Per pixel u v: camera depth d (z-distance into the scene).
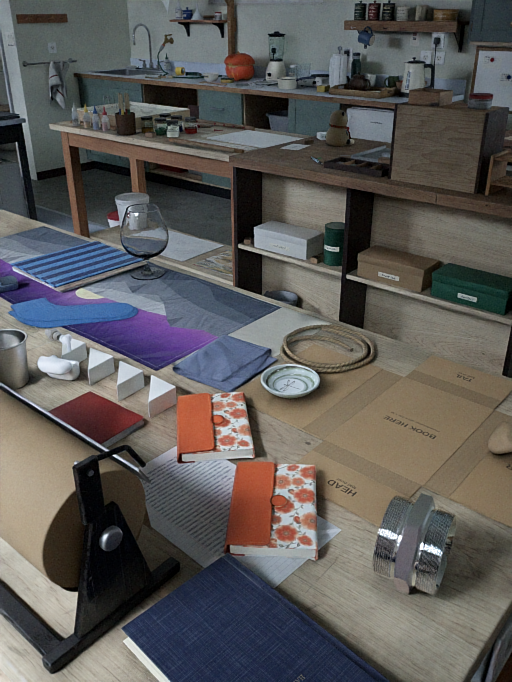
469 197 2.147
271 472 0.850
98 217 5.006
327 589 0.708
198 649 0.617
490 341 2.481
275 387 1.060
